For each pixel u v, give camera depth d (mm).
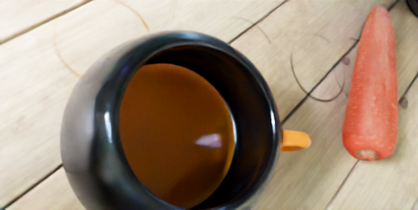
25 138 166
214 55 167
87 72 154
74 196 170
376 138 232
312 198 240
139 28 209
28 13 181
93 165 128
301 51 270
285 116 247
